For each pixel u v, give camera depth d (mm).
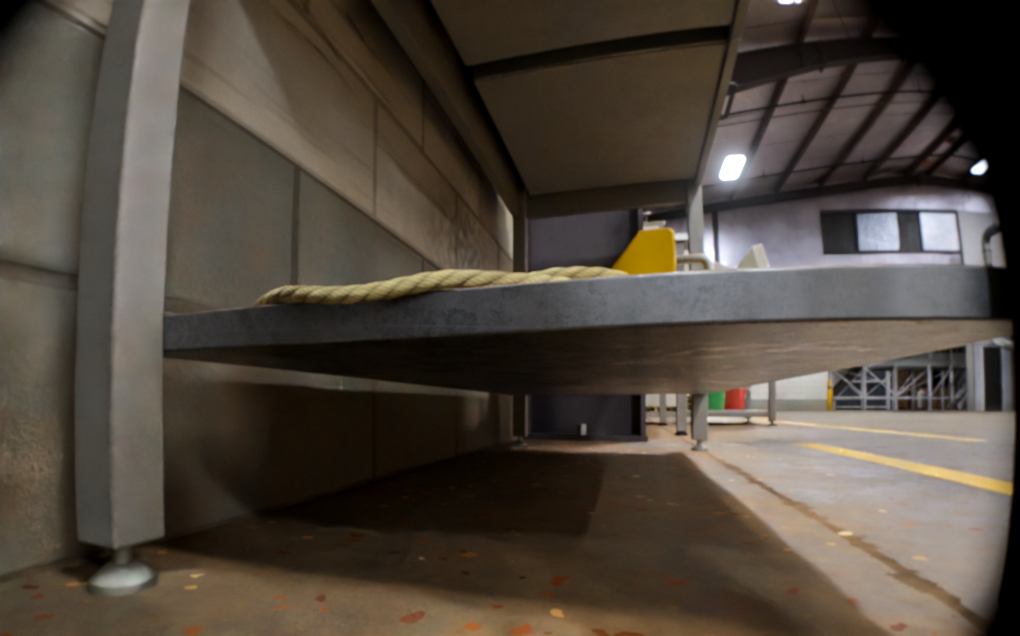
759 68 9490
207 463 481
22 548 315
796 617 265
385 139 840
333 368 479
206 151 472
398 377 620
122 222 296
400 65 892
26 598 280
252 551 409
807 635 241
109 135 299
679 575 348
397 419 883
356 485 754
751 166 15274
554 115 1056
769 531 462
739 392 3691
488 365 444
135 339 309
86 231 304
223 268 500
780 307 211
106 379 295
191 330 323
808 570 343
